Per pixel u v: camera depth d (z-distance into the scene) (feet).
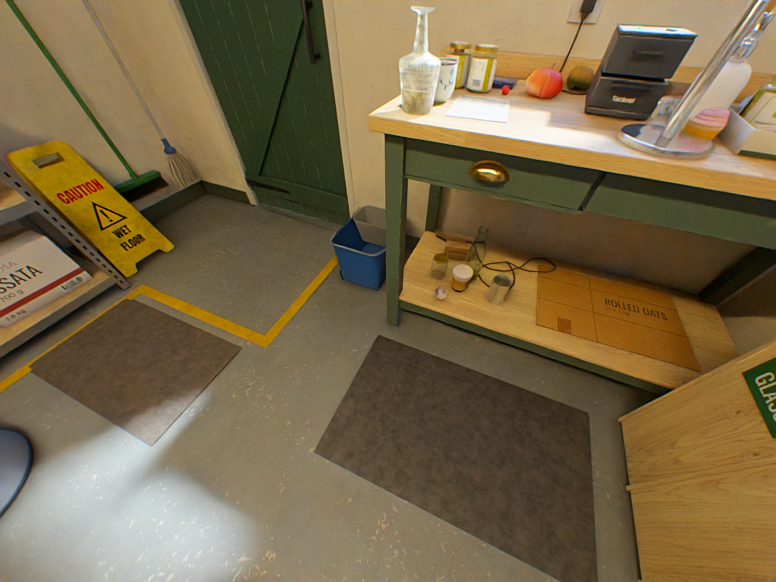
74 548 2.599
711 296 3.809
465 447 3.226
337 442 3.234
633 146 1.801
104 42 4.674
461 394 3.644
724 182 1.640
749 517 1.870
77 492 2.883
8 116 4.024
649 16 2.557
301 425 3.366
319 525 2.745
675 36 1.844
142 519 2.749
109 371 3.764
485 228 4.721
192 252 5.483
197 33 4.405
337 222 6.125
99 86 4.773
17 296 3.820
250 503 2.851
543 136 1.929
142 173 5.705
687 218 1.954
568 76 2.831
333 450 3.177
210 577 2.490
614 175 1.947
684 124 2.033
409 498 2.901
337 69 3.895
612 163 1.786
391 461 3.115
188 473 3.014
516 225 4.467
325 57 3.925
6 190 3.651
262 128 5.098
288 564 2.556
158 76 5.184
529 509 2.851
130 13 4.530
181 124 5.805
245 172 6.072
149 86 5.391
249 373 3.803
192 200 6.761
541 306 3.757
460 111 2.264
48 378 3.691
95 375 3.718
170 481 2.963
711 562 2.003
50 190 4.071
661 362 3.248
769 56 2.456
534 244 4.574
